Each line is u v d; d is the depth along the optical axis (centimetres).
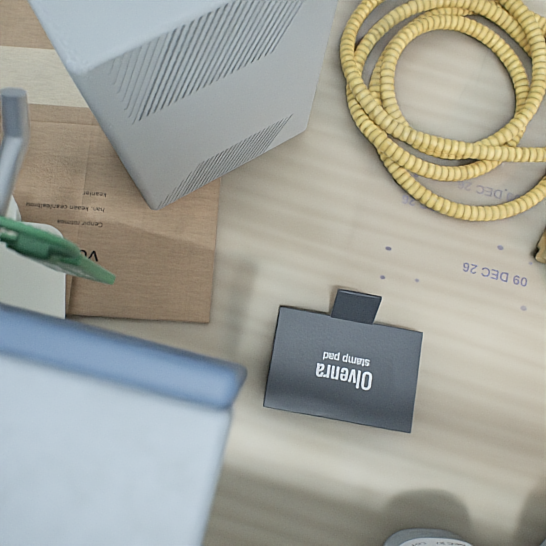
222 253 41.6
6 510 7.3
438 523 38.6
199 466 7.5
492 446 39.7
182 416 7.6
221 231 42.0
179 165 35.7
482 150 41.4
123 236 41.1
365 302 38.1
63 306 38.3
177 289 40.6
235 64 28.1
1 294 37.5
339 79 44.7
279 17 26.2
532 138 44.3
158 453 7.5
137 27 22.3
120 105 25.6
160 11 22.5
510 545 38.5
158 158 33.0
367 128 41.8
